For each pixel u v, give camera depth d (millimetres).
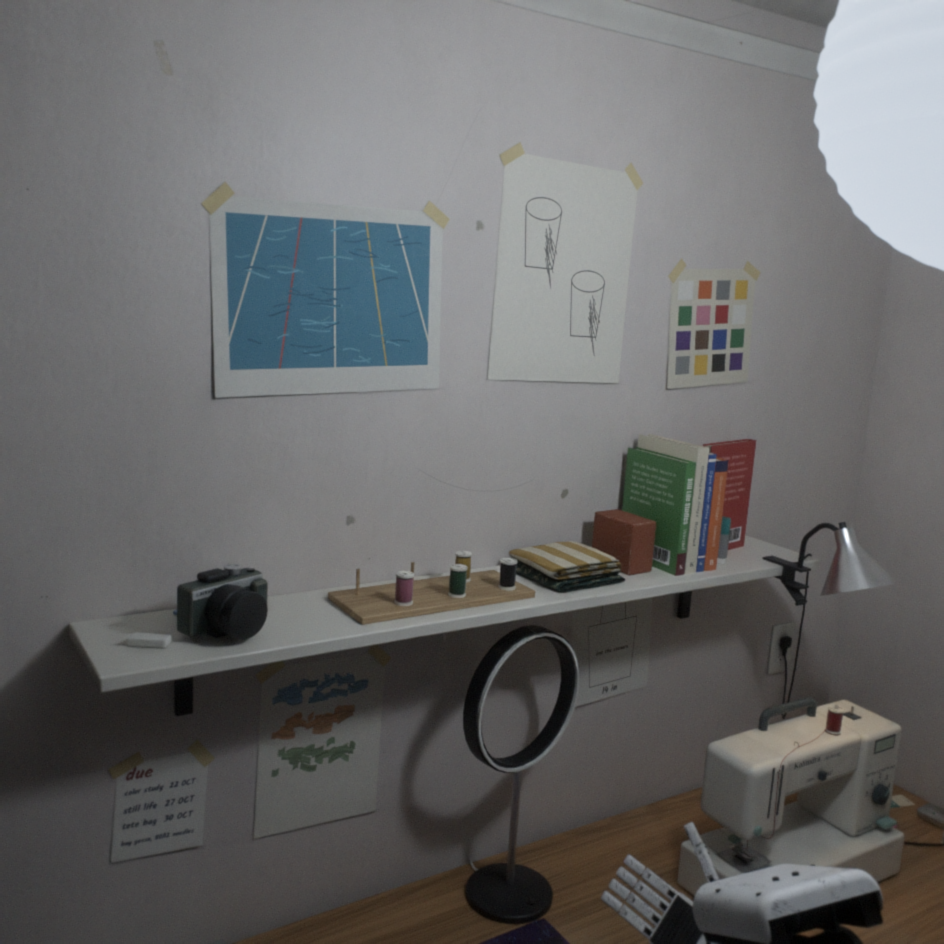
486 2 1423
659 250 1701
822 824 1760
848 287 2000
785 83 1785
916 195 794
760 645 2081
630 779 1938
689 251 1740
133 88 1188
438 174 1435
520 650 1711
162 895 1427
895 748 1735
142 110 1198
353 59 1330
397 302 1439
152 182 1220
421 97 1396
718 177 1742
